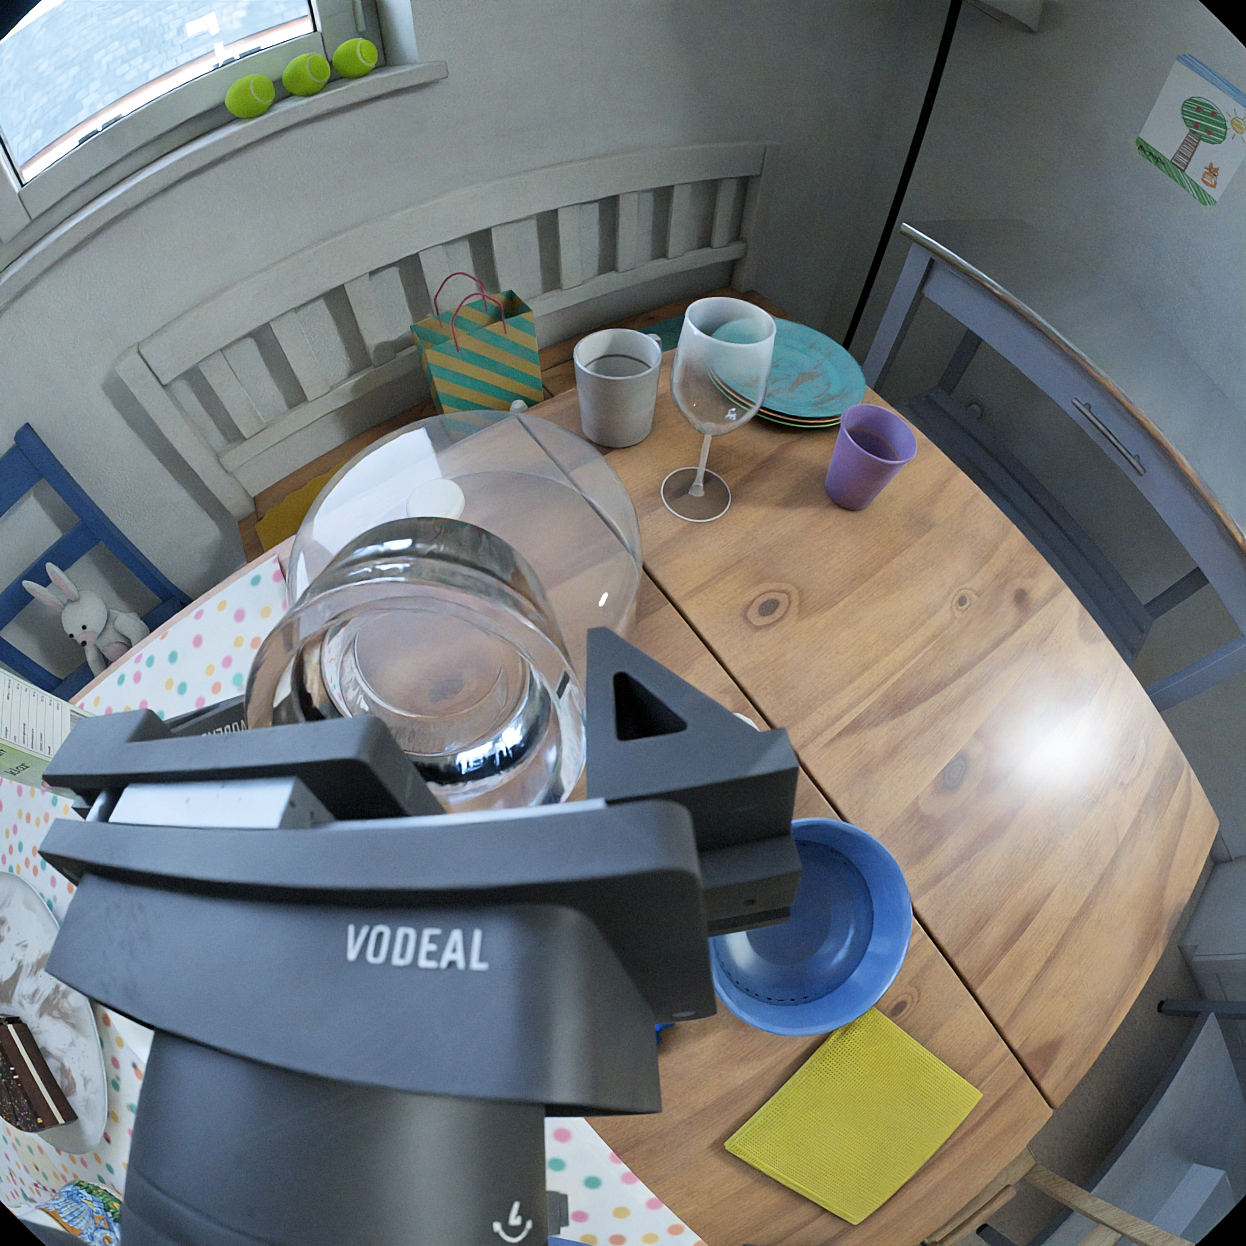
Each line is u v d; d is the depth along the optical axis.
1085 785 0.372
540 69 0.535
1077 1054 0.258
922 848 0.358
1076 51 0.376
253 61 0.363
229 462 0.747
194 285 0.517
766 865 0.081
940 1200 0.212
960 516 0.501
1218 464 0.385
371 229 0.598
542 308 0.915
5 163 0.199
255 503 0.856
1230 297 0.457
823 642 0.434
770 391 0.543
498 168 0.662
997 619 0.447
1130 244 0.603
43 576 0.566
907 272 0.610
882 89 0.793
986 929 0.324
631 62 0.580
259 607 0.437
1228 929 0.671
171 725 0.088
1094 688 0.415
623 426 0.490
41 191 0.281
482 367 0.775
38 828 0.320
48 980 0.242
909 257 0.590
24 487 0.463
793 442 0.534
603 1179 0.247
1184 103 0.268
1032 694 0.413
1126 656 0.766
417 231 0.645
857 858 0.324
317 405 0.788
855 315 1.202
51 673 0.687
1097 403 0.477
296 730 0.061
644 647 0.430
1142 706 0.405
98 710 0.381
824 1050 0.286
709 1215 0.229
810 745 0.396
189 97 0.347
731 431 0.387
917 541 0.483
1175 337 0.631
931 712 0.407
